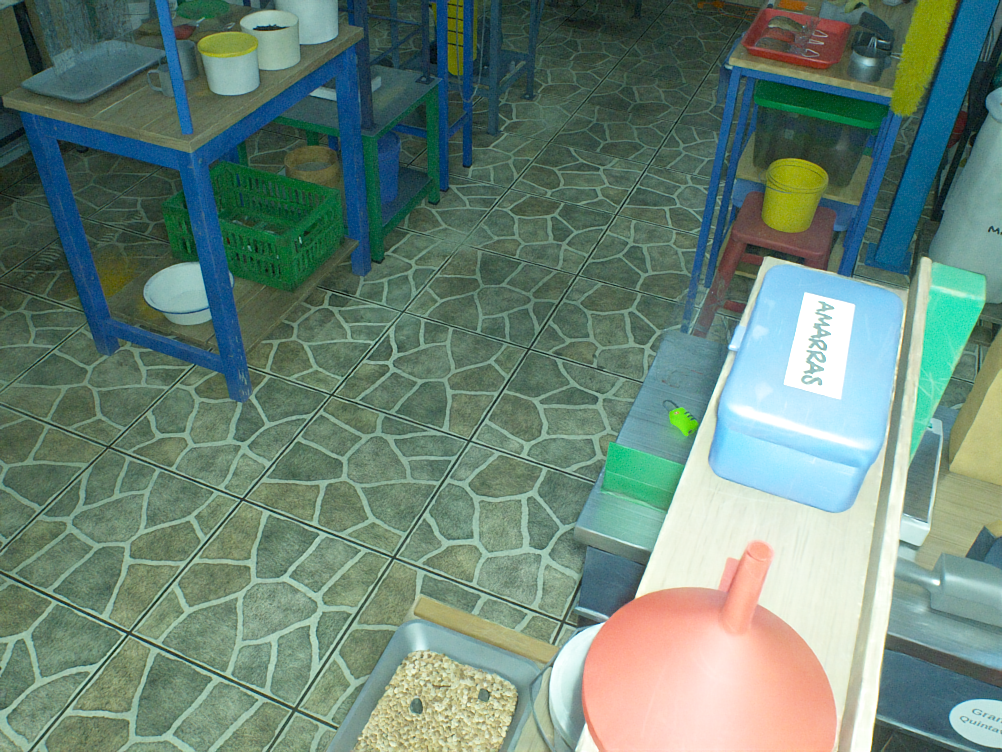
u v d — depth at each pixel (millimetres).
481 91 3875
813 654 440
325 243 3021
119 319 2932
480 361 2832
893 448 530
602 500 1168
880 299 579
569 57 4667
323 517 2347
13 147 3436
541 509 2391
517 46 4756
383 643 2075
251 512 2351
